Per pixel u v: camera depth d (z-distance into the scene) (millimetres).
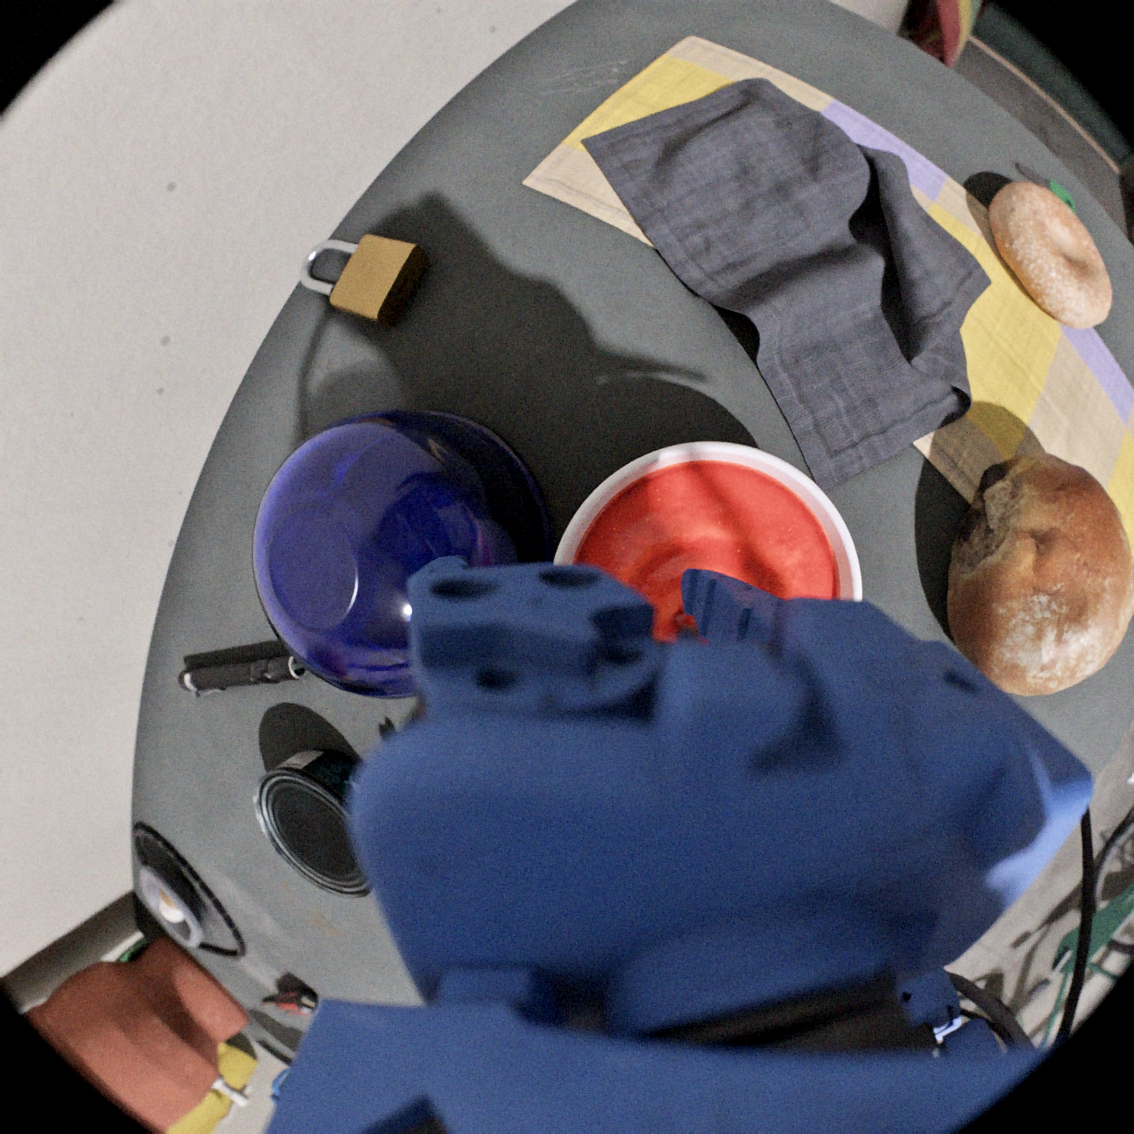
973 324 133
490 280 180
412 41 127
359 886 193
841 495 159
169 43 51
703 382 167
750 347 161
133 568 216
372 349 195
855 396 151
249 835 254
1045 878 765
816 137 115
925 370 137
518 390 182
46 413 115
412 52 134
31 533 132
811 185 127
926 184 128
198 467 228
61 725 194
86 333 114
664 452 133
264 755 236
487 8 131
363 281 177
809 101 135
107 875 304
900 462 152
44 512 136
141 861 319
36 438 115
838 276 131
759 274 151
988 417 138
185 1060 196
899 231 116
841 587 131
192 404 197
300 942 263
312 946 260
